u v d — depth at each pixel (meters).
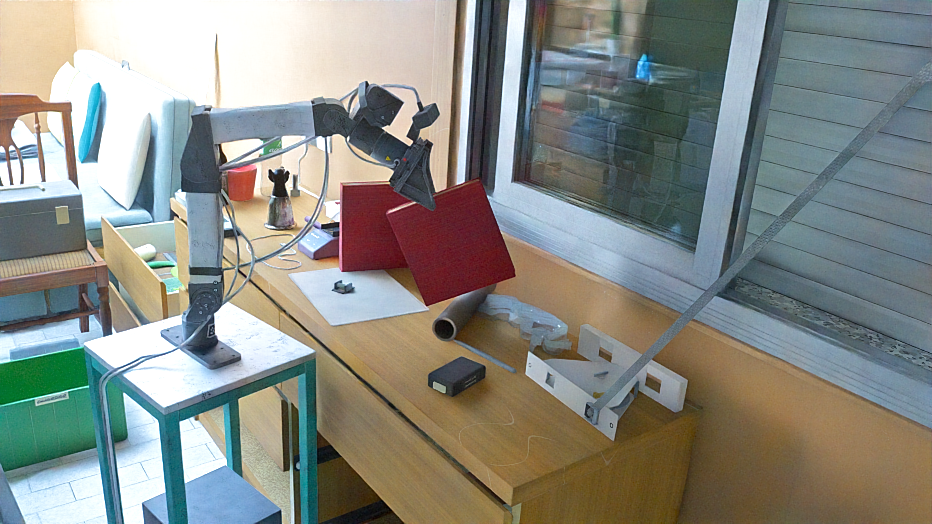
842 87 1.228
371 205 1.766
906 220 1.179
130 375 1.405
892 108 0.892
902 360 1.108
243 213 2.176
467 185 1.466
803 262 1.334
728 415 1.321
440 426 1.216
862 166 1.222
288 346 1.557
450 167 1.870
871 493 1.127
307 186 2.559
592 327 1.465
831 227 1.281
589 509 1.219
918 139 1.146
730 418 1.318
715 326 1.310
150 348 1.508
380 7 2.021
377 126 1.450
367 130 1.433
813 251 1.314
